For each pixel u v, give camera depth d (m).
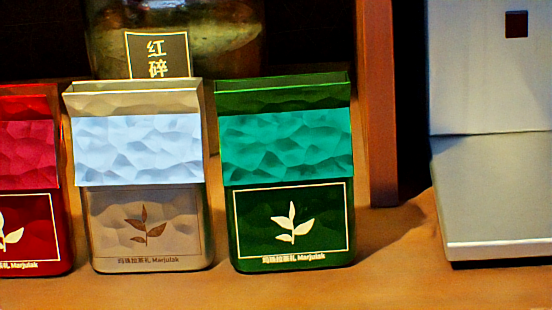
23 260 1.049
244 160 1.006
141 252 1.043
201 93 1.013
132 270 1.051
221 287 1.033
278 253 1.035
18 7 1.312
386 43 1.052
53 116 1.011
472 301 1.000
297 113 1.001
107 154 1.016
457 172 1.105
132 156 1.015
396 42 1.326
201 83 1.015
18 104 0.998
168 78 1.022
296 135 1.004
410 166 1.163
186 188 1.018
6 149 1.018
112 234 1.038
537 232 1.027
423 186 1.135
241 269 1.041
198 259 1.044
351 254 1.041
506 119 1.145
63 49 1.329
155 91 0.987
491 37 1.115
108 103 0.999
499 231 1.031
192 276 1.047
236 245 1.033
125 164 1.017
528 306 0.991
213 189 1.151
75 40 1.325
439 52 1.121
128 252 1.044
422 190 1.130
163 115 1.009
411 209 1.107
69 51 1.330
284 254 1.035
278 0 1.309
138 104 0.999
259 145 1.005
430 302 1.002
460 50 1.120
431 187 1.133
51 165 1.019
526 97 1.137
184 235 1.035
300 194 1.015
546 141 1.138
